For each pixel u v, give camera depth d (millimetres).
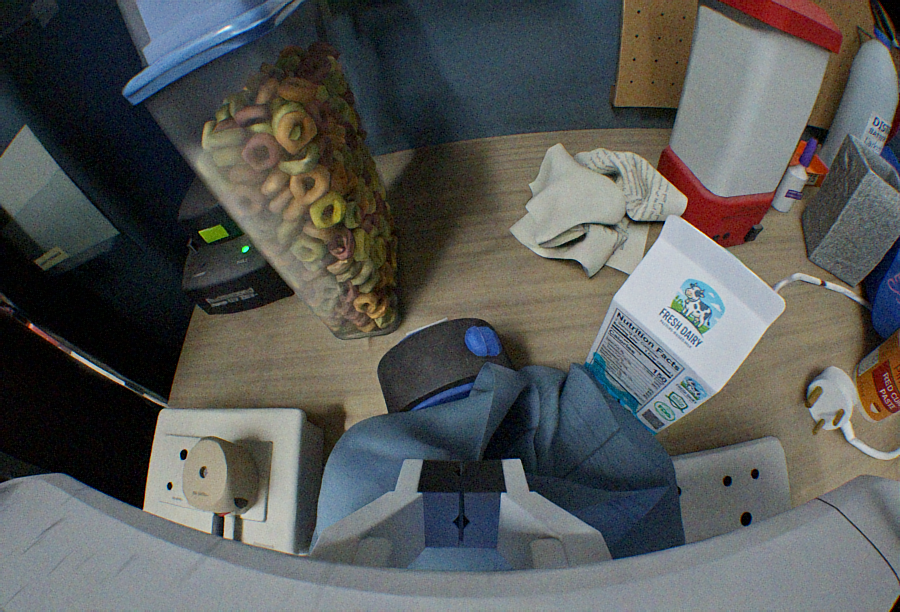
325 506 156
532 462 133
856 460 123
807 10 66
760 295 99
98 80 230
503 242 277
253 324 282
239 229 256
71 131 268
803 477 137
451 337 167
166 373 915
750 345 105
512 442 145
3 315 491
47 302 567
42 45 159
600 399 153
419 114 335
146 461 432
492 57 281
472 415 138
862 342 160
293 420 190
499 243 277
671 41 229
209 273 253
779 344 186
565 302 240
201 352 278
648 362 143
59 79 206
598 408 152
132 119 285
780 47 93
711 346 115
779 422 161
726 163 170
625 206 223
